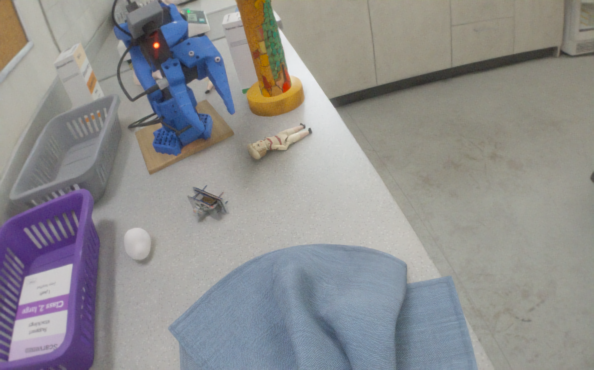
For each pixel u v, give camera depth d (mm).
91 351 392
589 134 1848
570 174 1675
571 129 1904
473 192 1720
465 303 1344
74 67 759
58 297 432
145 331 418
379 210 490
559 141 1853
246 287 440
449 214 1657
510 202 1635
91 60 1175
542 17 2231
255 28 604
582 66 2372
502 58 2463
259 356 363
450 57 2295
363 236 466
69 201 511
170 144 642
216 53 436
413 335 363
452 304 378
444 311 374
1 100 627
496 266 1424
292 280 371
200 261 482
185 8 1396
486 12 2141
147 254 491
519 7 2155
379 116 2272
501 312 1283
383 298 357
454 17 2125
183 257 491
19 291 471
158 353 395
